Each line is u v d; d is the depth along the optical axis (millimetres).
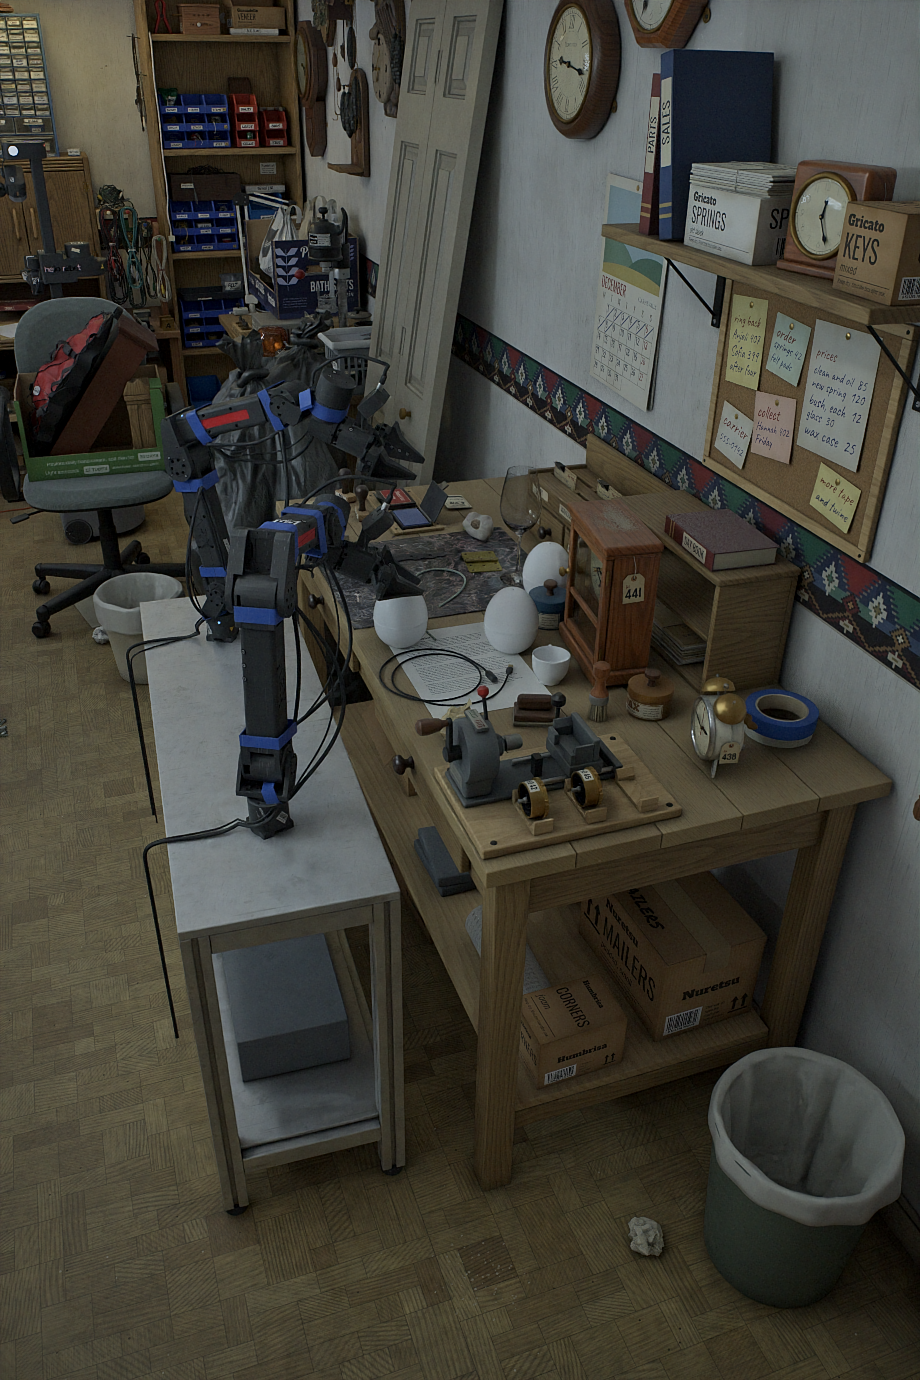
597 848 1449
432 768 1602
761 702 1702
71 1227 1753
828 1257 1569
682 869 1601
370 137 3562
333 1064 1869
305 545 1590
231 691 1978
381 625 1878
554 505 2237
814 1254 1556
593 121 2071
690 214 1571
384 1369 1572
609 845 1454
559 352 2459
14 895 2440
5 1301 1644
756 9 1606
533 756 1535
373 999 1651
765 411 1738
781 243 1447
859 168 1293
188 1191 1815
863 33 1409
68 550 4100
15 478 3475
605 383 2251
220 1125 1656
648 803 1486
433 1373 1568
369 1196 1815
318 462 2691
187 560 1945
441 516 2459
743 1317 1645
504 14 2437
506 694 1787
